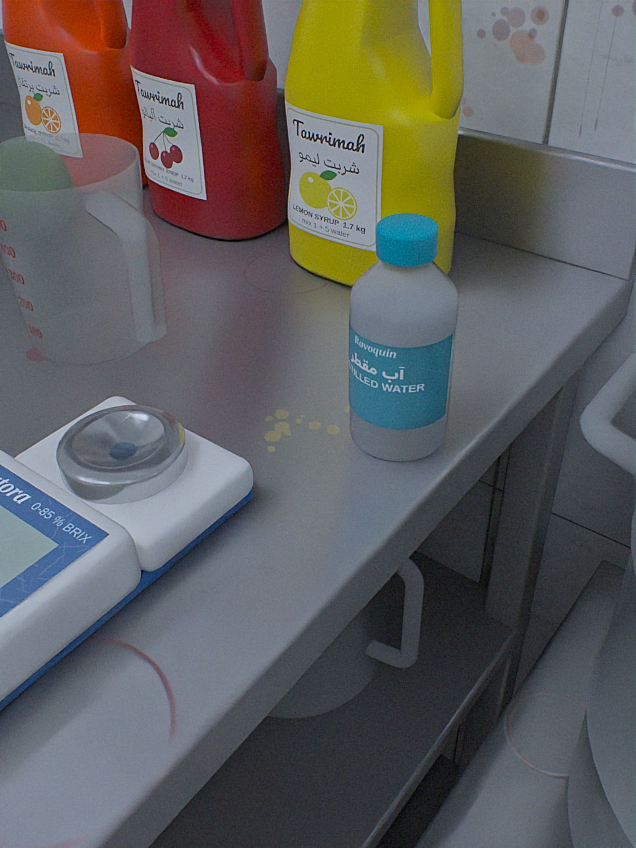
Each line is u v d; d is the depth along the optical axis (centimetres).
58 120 70.2
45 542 34.3
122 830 29.5
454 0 47.9
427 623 80.1
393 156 52.1
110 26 65.5
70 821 29.2
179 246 65.1
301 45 52.1
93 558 33.8
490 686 86.4
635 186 55.6
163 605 36.7
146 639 35.3
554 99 57.1
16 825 29.1
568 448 71.6
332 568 38.3
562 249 61.2
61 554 33.8
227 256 63.6
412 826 98.5
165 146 63.6
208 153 61.5
